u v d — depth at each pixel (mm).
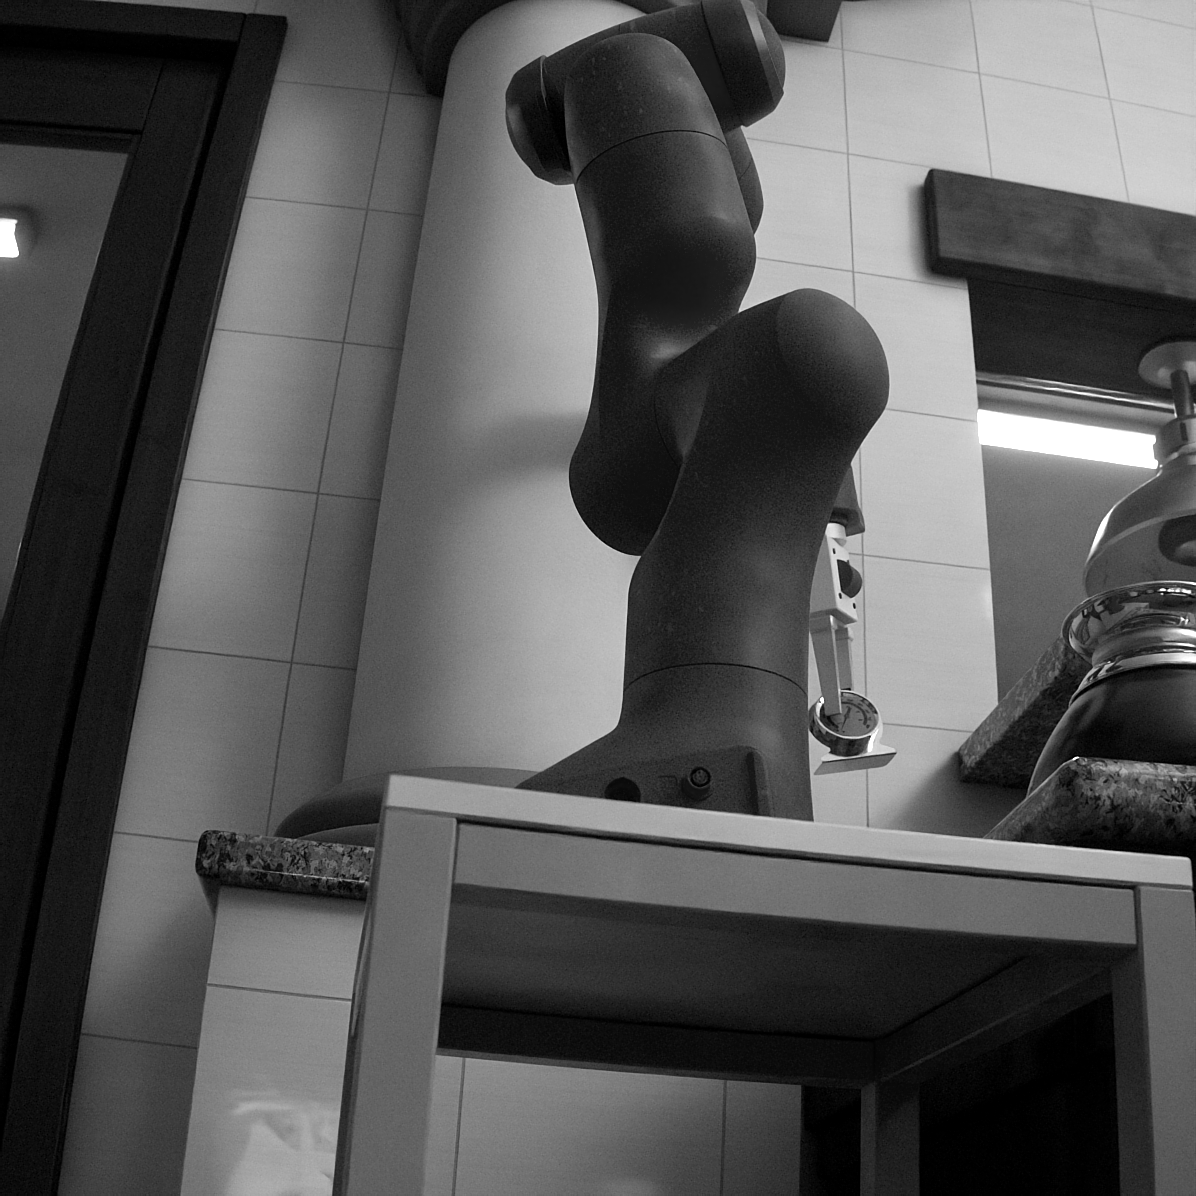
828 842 696
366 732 1438
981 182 1991
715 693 881
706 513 929
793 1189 1149
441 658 1416
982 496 1807
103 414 1717
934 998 929
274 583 1634
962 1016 901
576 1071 1169
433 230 1717
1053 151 2083
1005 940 696
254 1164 1104
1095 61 2186
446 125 1803
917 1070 983
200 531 1649
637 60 1047
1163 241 1995
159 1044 1407
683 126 1030
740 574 915
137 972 1434
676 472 992
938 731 1663
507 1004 993
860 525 1595
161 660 1578
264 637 1605
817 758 1630
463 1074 1156
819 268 1925
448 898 654
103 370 1743
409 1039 623
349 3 2027
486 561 1451
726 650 894
